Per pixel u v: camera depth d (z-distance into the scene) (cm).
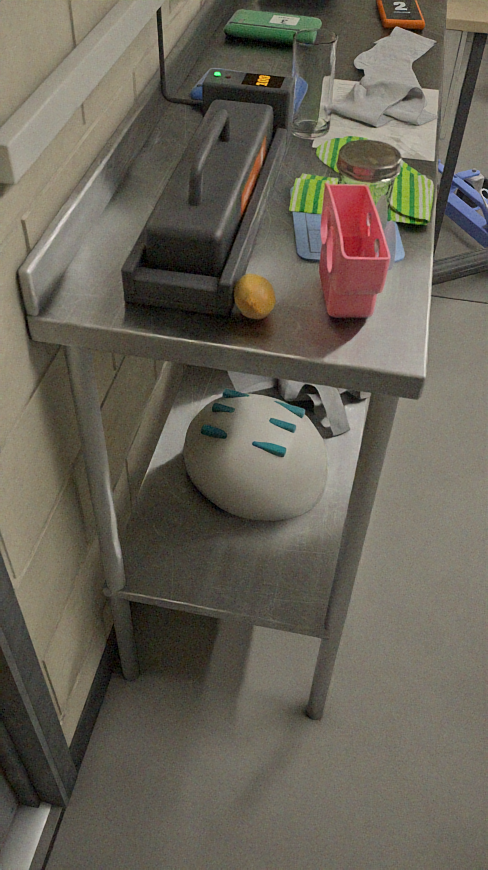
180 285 84.2
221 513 139.3
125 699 148.8
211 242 83.1
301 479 133.0
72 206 90.3
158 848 130.9
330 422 152.4
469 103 214.2
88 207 94.7
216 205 86.6
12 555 93.7
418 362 81.3
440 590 166.9
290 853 130.7
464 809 136.1
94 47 87.0
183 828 133.1
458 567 171.1
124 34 95.5
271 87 105.5
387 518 180.1
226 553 133.4
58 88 79.3
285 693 150.2
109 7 95.6
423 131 118.2
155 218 84.5
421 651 156.9
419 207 100.9
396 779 139.4
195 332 84.0
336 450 150.4
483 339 225.9
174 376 166.4
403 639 158.7
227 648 156.5
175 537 135.5
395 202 101.6
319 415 156.2
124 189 104.7
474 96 342.5
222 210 85.9
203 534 136.0
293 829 133.3
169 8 120.8
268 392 161.4
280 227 98.9
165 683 151.1
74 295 88.2
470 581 168.6
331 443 151.7
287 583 129.5
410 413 204.2
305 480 133.5
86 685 136.7
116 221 99.1
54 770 123.9
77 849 130.5
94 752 141.7
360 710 148.2
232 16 145.8
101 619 140.9
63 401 102.3
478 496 185.2
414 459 193.0
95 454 103.4
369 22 150.3
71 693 129.1
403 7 151.7
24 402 90.4
